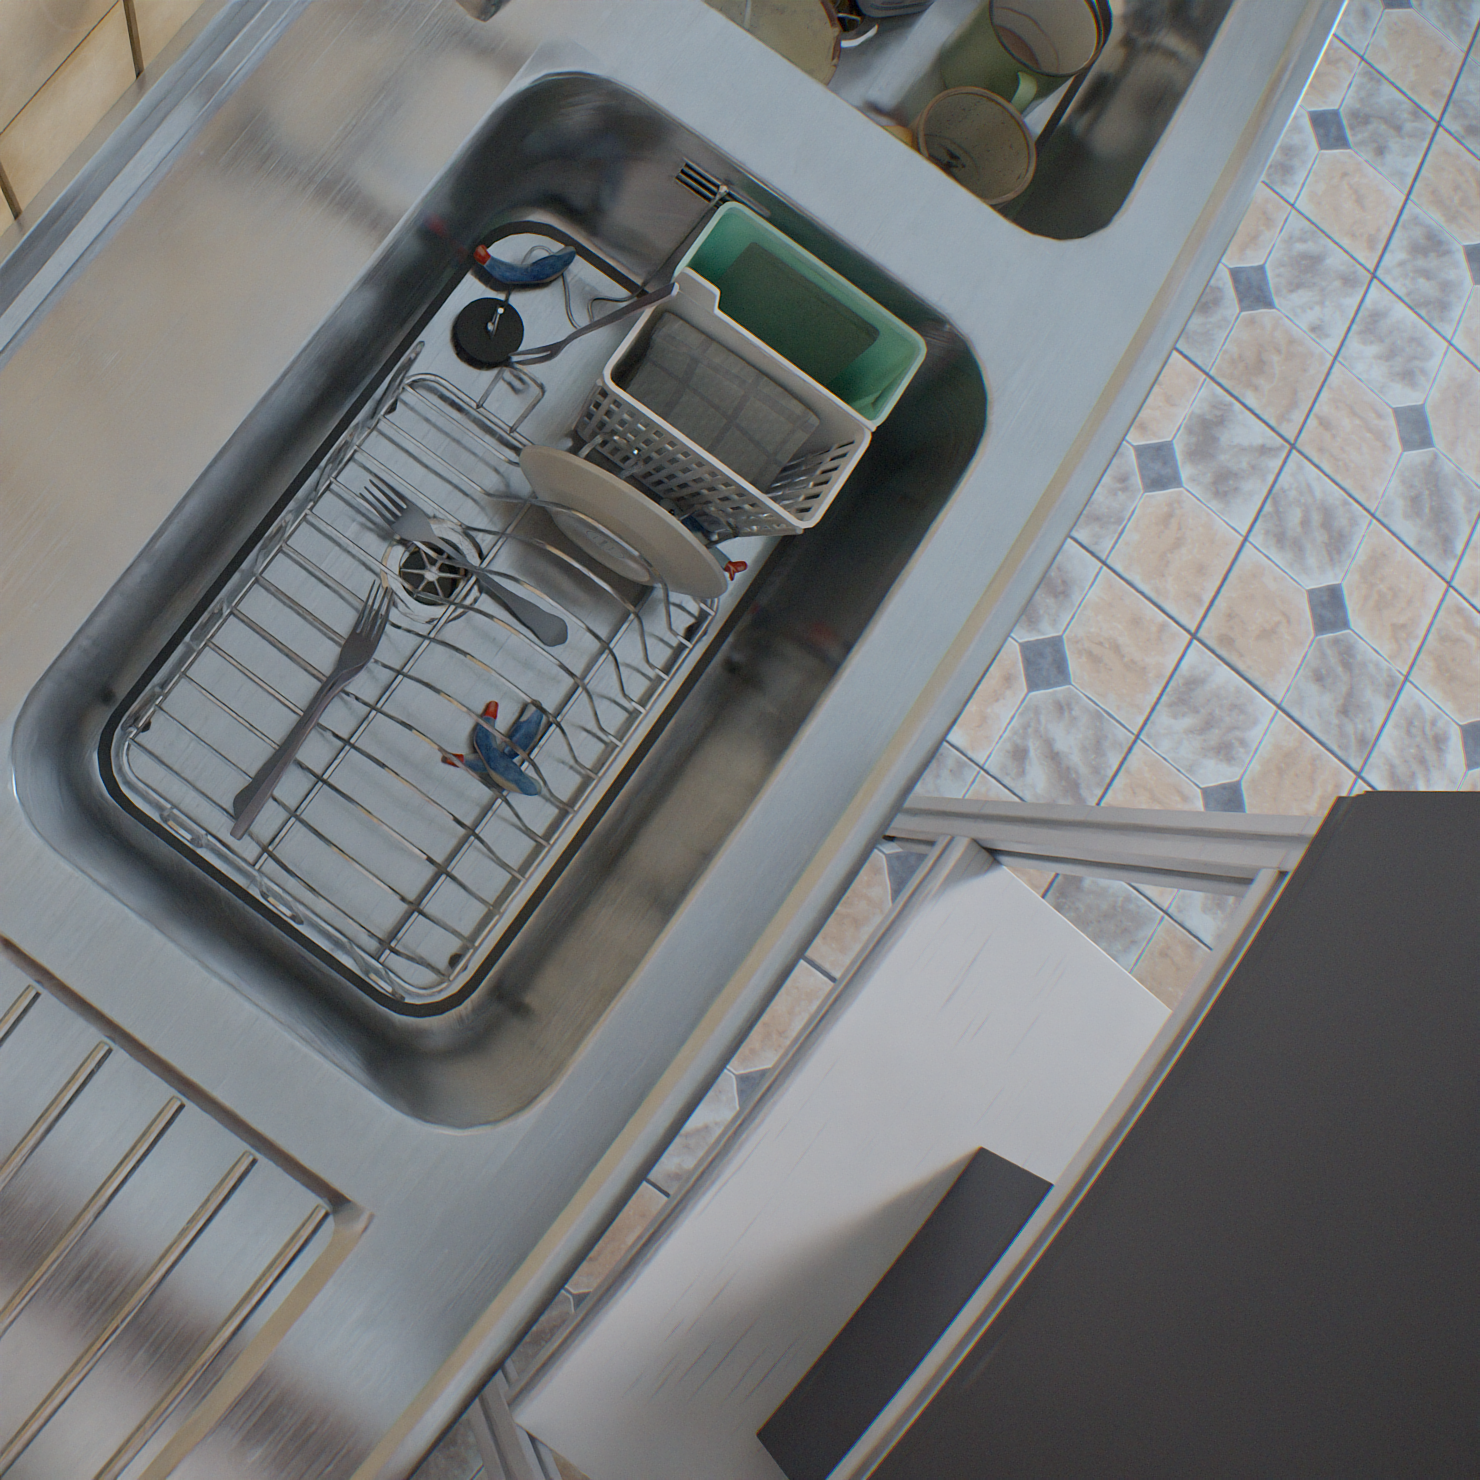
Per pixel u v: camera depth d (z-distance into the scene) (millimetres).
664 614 846
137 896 690
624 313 741
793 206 722
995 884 1208
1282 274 1557
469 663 842
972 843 1215
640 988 651
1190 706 1467
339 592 850
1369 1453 450
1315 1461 468
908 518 727
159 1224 637
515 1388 1174
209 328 707
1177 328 701
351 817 826
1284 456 1517
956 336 713
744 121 727
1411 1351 466
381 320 833
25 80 587
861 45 915
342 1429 614
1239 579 1492
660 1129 633
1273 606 1486
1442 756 1453
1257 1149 631
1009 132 816
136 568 690
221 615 797
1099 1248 684
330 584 850
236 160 723
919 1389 745
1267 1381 520
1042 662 1477
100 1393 623
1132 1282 642
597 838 814
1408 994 607
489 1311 623
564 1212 631
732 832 665
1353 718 1462
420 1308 625
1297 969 698
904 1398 748
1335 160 1585
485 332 864
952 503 692
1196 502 1508
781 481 801
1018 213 879
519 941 805
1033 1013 1187
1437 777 1448
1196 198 721
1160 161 725
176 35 697
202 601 843
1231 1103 673
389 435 865
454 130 726
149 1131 641
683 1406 1129
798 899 654
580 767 812
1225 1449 512
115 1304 631
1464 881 620
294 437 832
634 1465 1120
